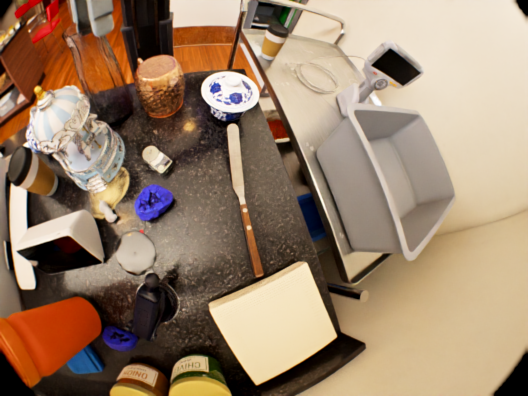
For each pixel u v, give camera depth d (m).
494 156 0.255
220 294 0.249
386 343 0.200
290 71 0.504
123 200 0.246
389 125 0.433
